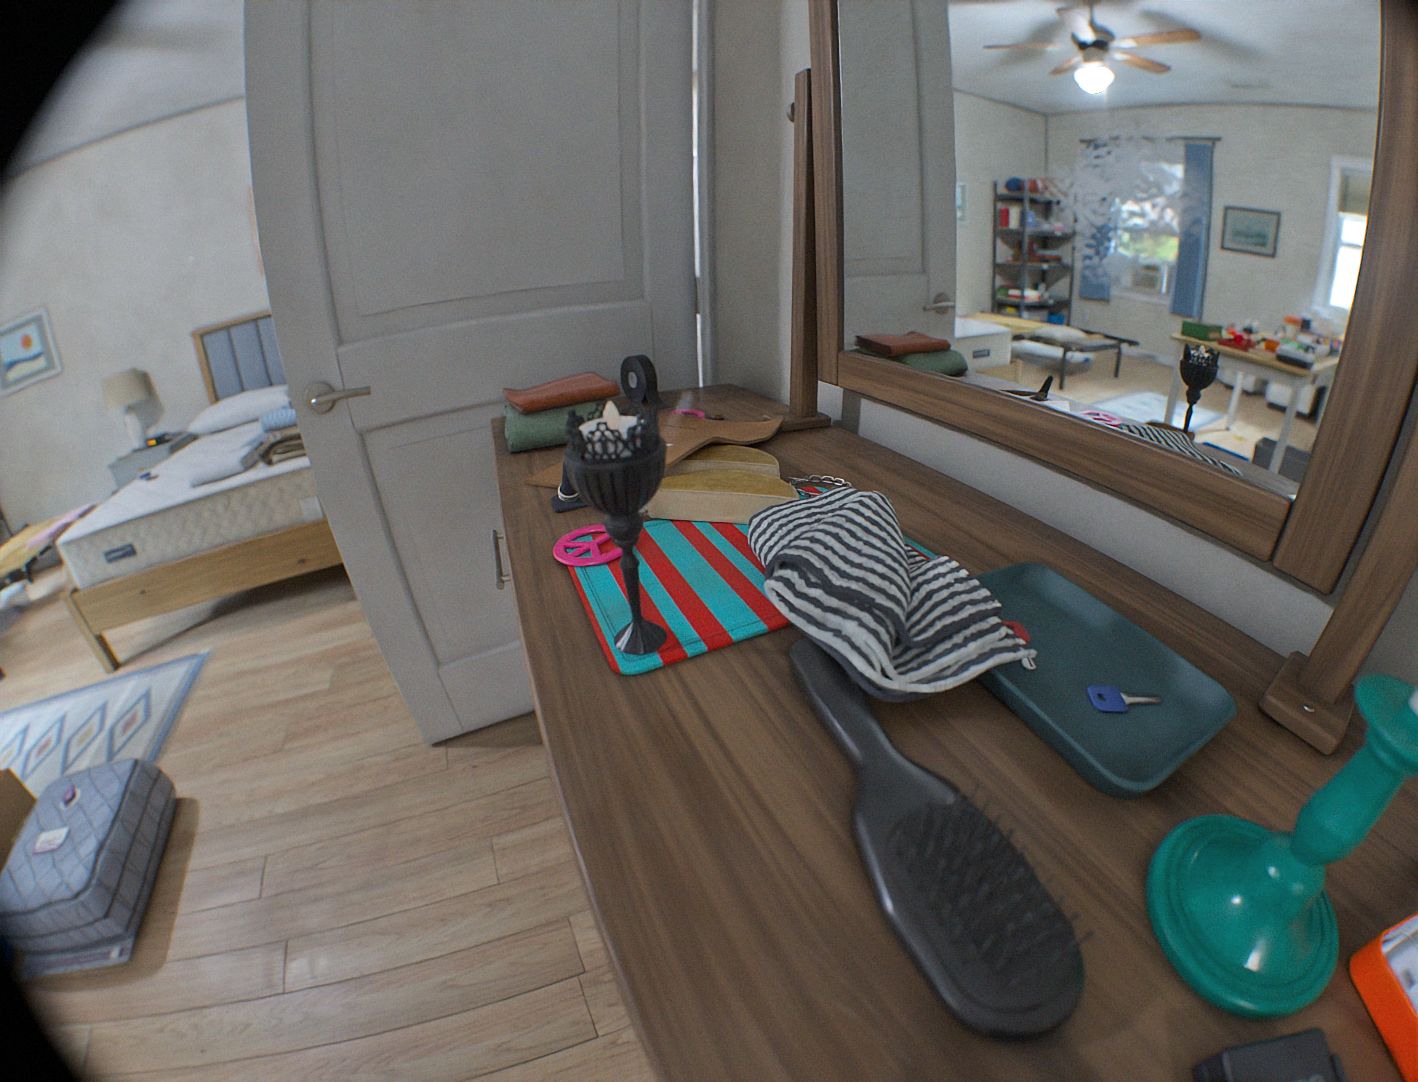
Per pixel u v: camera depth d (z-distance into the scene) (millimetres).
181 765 1043
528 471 617
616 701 290
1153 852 195
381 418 903
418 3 567
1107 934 167
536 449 695
